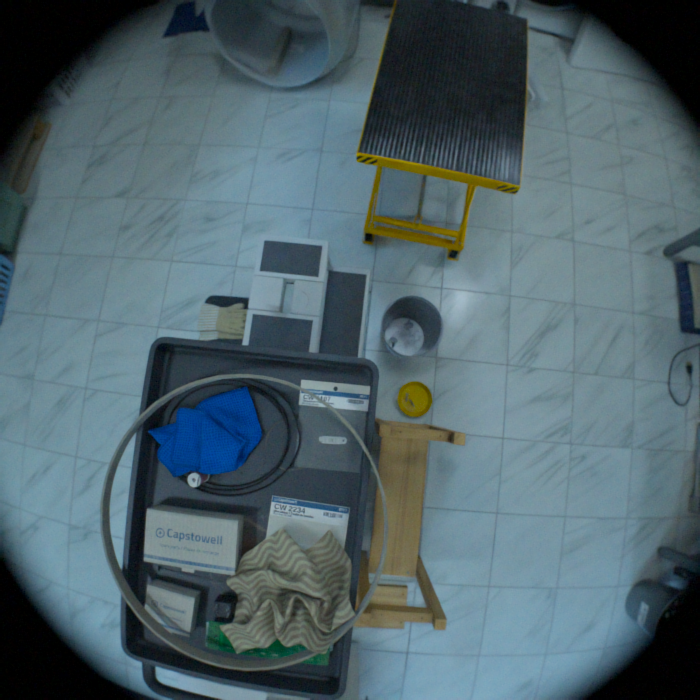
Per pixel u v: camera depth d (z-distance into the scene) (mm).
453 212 1593
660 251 1577
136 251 1565
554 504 1419
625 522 1405
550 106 1685
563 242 1577
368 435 635
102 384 1481
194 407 682
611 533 1399
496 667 1322
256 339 1093
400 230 1465
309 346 1091
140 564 638
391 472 1313
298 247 1134
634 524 1403
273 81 1628
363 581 1130
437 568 1384
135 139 1651
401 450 1324
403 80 972
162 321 1520
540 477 1434
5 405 1464
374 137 942
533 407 1474
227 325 1459
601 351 1508
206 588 635
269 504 658
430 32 1001
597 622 1344
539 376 1492
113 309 1528
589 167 1636
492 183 938
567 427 1463
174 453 652
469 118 954
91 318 1522
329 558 624
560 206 1603
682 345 1513
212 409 671
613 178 1629
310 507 656
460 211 1594
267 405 683
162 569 637
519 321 1525
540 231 1584
